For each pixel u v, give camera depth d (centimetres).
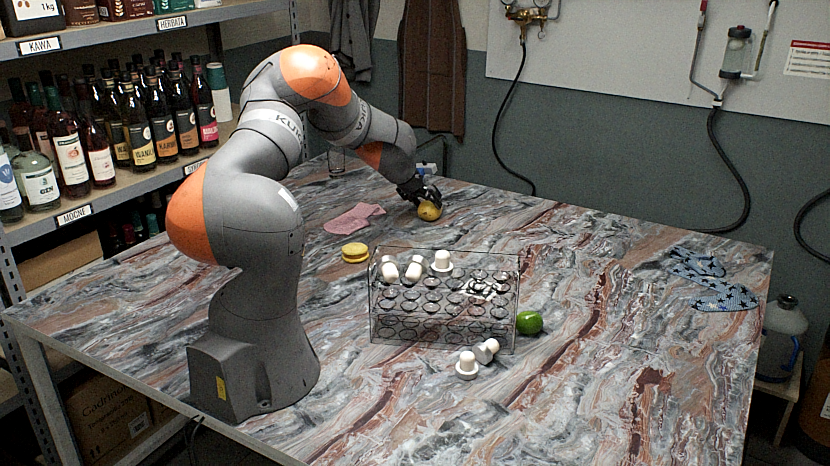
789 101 209.7
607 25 230.1
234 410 118.1
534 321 142.1
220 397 118.2
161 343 141.8
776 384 222.5
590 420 120.9
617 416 121.9
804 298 233.9
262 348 119.1
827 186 215.3
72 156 171.9
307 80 135.0
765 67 209.4
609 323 149.0
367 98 302.0
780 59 206.2
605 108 244.3
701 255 177.1
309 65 134.5
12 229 161.4
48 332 145.3
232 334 117.5
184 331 145.8
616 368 134.5
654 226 194.1
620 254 178.5
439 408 123.7
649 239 186.6
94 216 203.8
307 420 120.7
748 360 137.0
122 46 222.3
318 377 130.8
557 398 126.3
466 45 259.7
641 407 124.1
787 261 231.8
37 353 159.2
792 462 222.8
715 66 217.0
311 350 134.8
